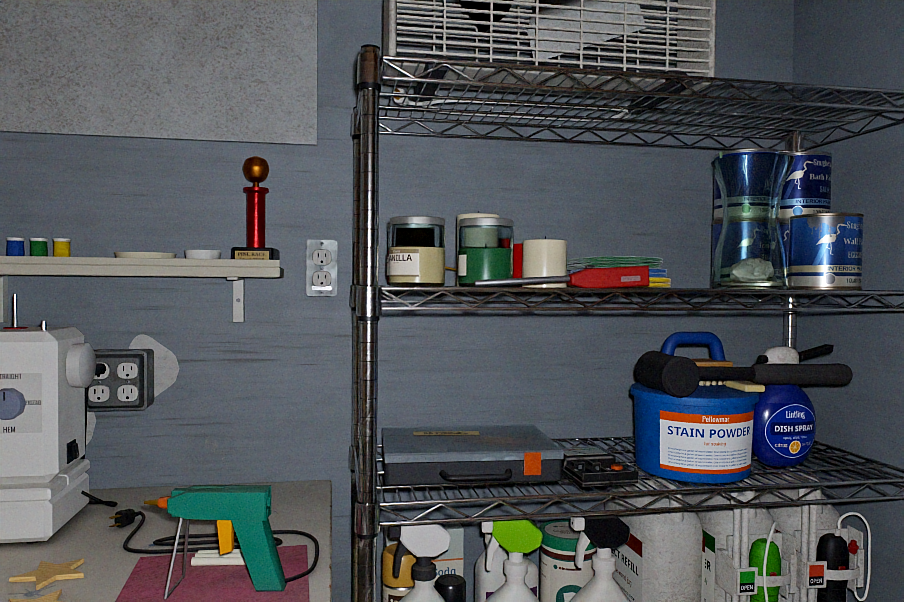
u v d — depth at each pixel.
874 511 1.225
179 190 1.242
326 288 1.244
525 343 1.364
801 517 1.184
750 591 1.097
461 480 0.984
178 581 0.838
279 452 1.287
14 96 1.179
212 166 1.251
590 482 1.014
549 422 1.377
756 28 1.431
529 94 1.351
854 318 1.274
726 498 1.196
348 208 1.296
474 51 1.329
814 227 1.092
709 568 1.187
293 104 1.261
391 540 1.210
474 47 1.123
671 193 1.409
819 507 1.188
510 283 0.983
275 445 1.285
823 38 1.358
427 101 1.157
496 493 1.362
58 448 0.987
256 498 0.813
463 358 1.343
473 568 1.358
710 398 1.020
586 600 1.037
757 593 1.116
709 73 1.084
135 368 1.175
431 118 1.318
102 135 1.206
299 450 1.293
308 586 0.836
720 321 1.436
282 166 1.273
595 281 0.993
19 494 0.951
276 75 1.254
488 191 1.342
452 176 1.329
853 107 1.038
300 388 1.290
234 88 1.242
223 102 1.239
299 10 1.258
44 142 1.201
